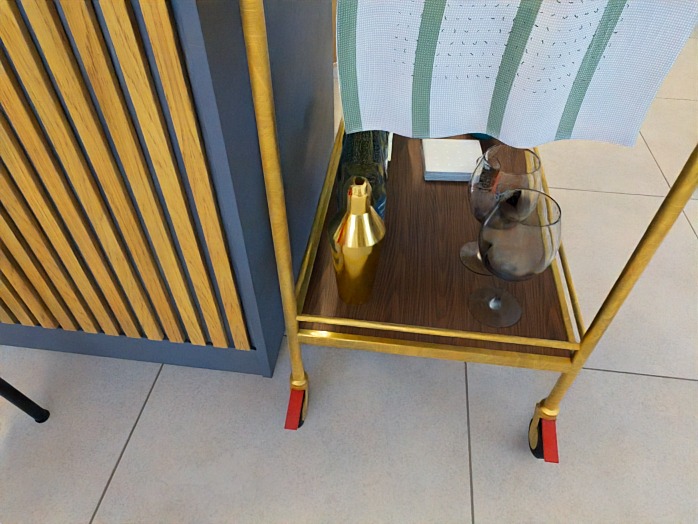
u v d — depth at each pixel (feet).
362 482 2.687
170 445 2.829
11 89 1.848
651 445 2.838
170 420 2.936
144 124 1.883
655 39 1.009
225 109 1.872
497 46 1.065
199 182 2.053
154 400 3.028
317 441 2.848
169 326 2.856
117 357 3.220
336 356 3.257
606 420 2.946
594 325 2.105
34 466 2.742
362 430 2.896
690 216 4.277
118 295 2.704
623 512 2.584
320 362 3.224
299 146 3.302
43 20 1.641
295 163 3.226
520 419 2.948
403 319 2.506
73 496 2.631
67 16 1.620
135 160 2.014
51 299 2.814
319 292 2.631
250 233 2.355
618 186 4.577
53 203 2.310
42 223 2.361
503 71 1.094
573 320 3.474
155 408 2.990
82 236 2.391
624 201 4.421
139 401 3.023
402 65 1.115
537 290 2.647
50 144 2.061
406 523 2.543
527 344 2.259
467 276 2.717
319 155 4.152
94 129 1.930
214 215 2.177
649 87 1.070
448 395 3.059
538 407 2.656
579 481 2.695
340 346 2.455
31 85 1.825
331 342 2.440
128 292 2.670
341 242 2.211
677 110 5.586
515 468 2.743
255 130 2.279
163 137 1.915
